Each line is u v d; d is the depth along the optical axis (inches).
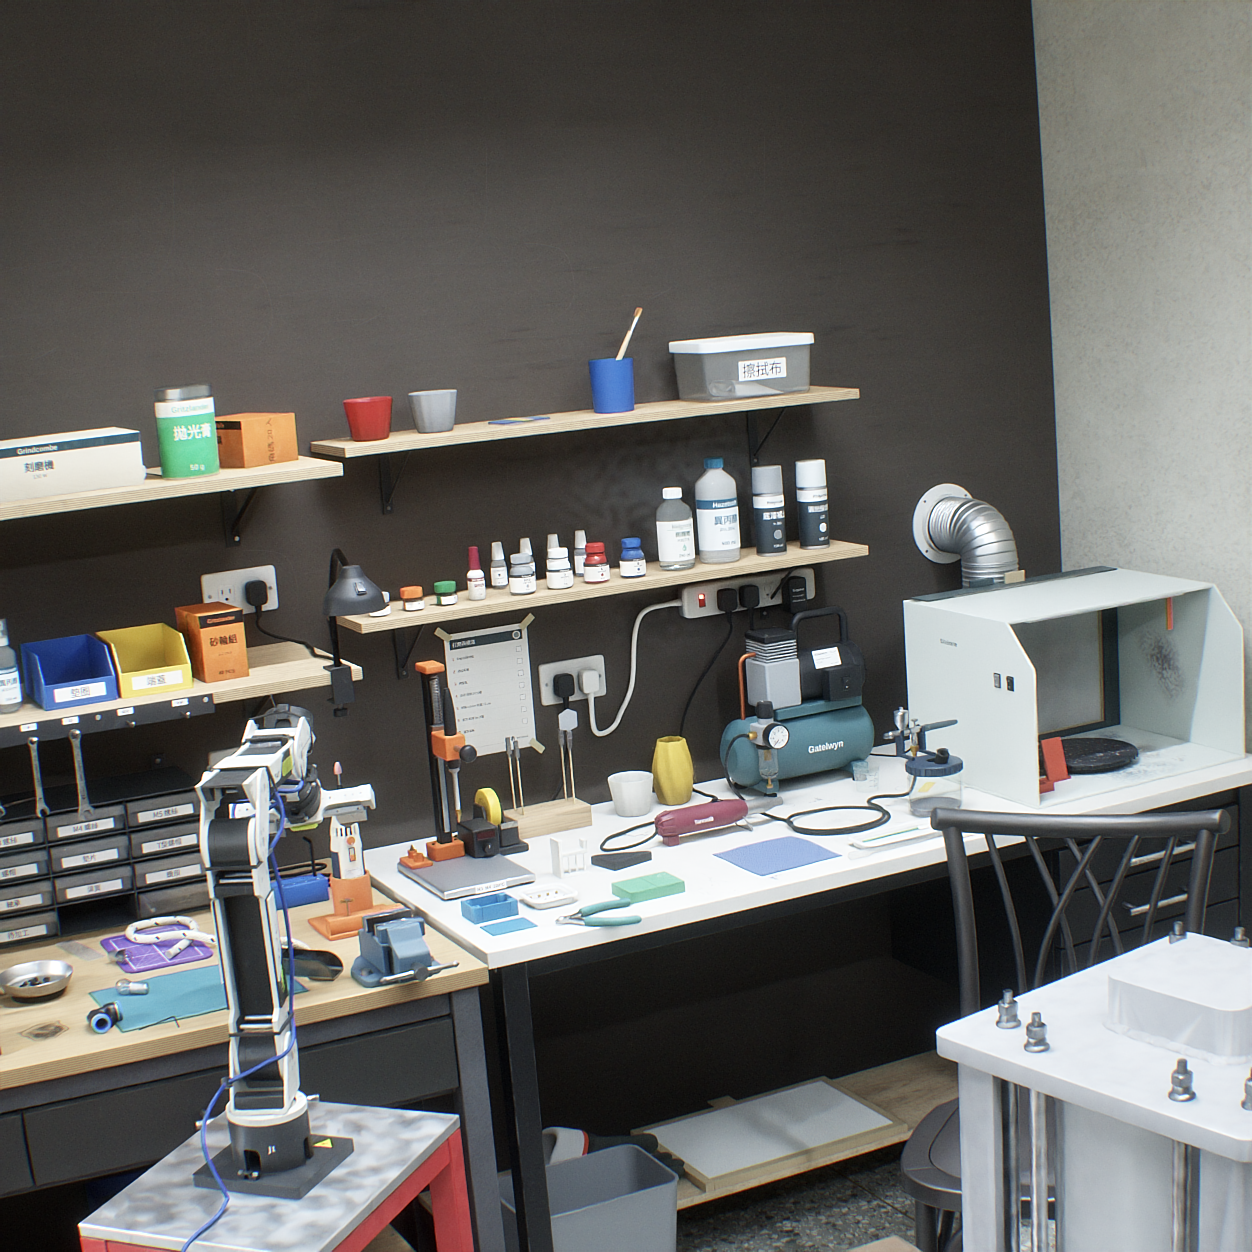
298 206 127.33
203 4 122.73
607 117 136.21
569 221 135.94
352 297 129.76
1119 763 139.10
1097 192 147.91
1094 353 151.17
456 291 132.94
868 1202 145.00
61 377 121.89
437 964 110.43
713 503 137.85
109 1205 90.91
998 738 135.33
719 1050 149.68
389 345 131.33
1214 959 87.40
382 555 132.96
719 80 139.66
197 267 124.88
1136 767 139.94
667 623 143.18
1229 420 139.51
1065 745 143.91
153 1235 87.83
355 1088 108.86
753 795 141.31
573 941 115.52
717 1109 145.41
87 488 114.21
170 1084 104.01
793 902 123.88
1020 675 132.23
